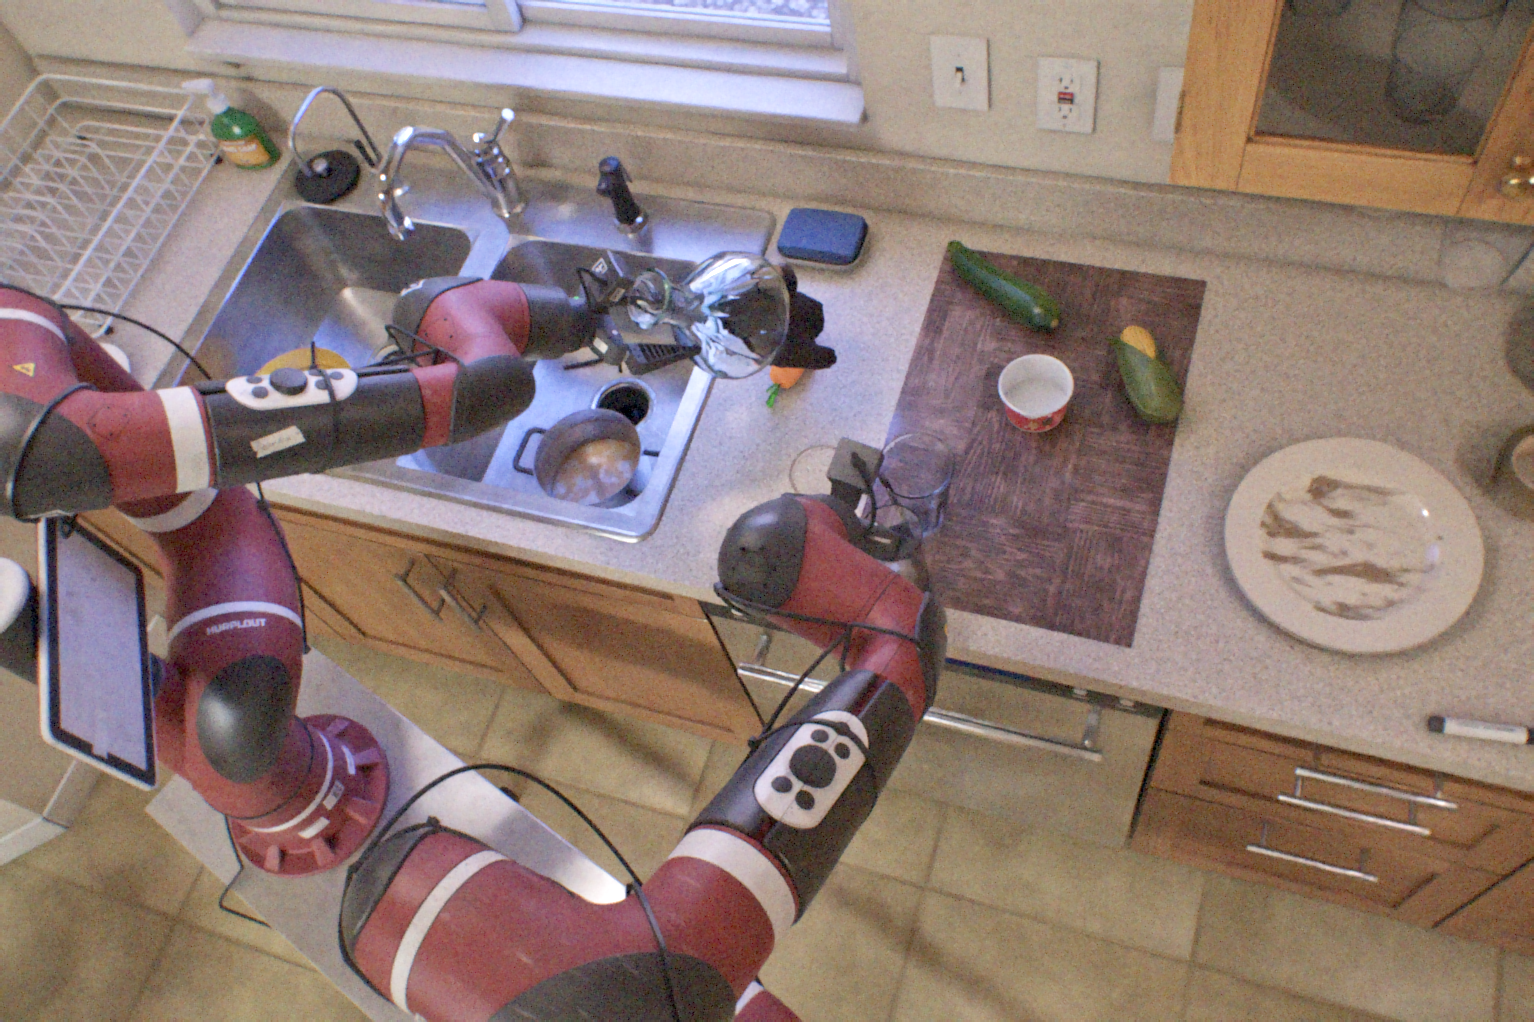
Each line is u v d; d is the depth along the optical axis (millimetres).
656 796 2414
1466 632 1390
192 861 2513
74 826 2594
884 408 1655
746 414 1688
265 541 1404
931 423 1631
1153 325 1644
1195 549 1489
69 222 2099
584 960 716
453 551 1848
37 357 1041
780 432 1665
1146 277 1682
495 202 1910
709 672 1978
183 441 1049
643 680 2164
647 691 2218
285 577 1404
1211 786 1728
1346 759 1495
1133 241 1708
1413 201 1107
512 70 1829
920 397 1653
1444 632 1394
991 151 1672
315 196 2009
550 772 2474
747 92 1727
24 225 2079
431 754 1629
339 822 1580
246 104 2072
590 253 1888
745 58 1739
